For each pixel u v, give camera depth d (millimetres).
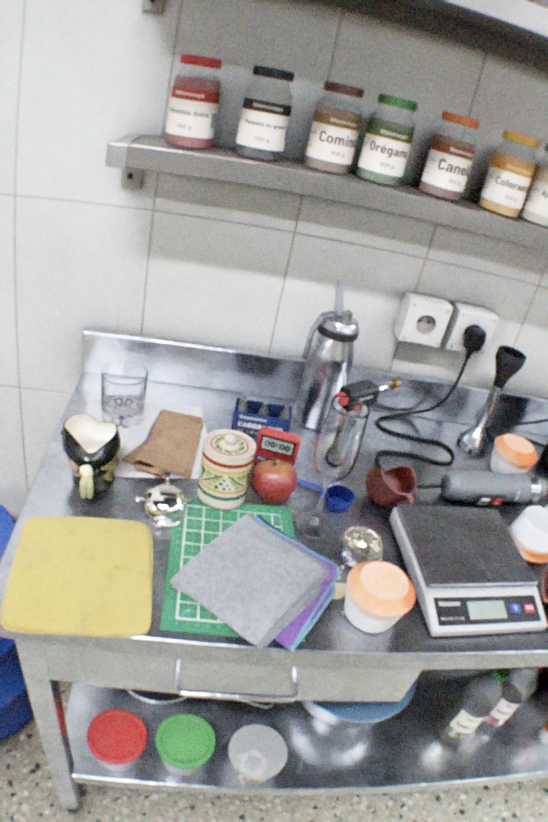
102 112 827
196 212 936
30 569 653
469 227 824
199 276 1003
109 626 613
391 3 747
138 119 839
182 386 1098
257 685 742
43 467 826
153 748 1067
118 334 1037
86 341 1035
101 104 820
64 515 755
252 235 966
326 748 1139
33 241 941
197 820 1157
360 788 1070
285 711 1202
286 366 1092
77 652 681
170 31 764
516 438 1052
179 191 913
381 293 1041
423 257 1004
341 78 821
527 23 549
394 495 866
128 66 789
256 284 1018
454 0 536
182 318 1047
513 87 830
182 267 991
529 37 715
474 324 1031
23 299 1001
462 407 1170
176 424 954
